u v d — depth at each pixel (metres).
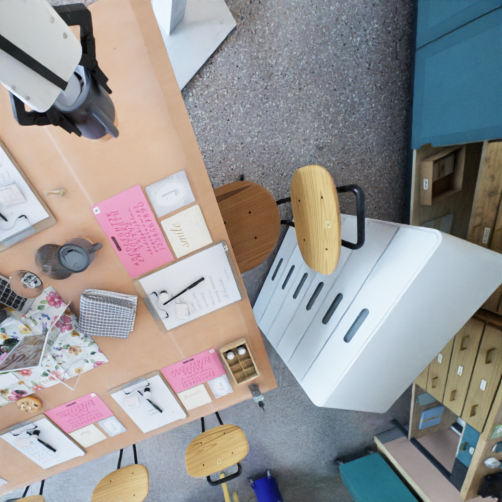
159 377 0.991
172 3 0.880
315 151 1.374
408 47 1.211
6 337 0.825
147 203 0.686
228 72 1.166
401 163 1.466
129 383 0.987
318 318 1.153
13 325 0.808
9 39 0.240
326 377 1.043
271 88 1.216
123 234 0.719
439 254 0.757
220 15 1.063
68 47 0.278
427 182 1.384
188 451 1.384
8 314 0.787
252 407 2.337
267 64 1.171
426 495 2.317
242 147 1.319
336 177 1.454
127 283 0.793
